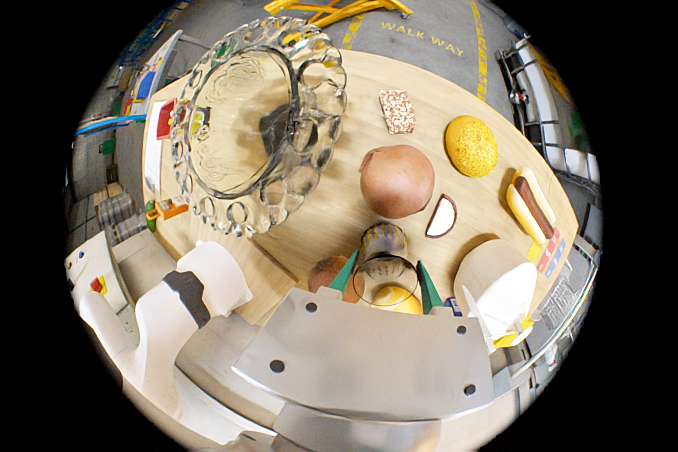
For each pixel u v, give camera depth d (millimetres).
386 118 160
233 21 662
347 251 237
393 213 138
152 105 251
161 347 100
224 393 179
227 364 255
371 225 216
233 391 195
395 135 172
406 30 559
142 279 297
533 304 165
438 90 135
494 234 171
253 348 53
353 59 146
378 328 69
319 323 71
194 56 892
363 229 220
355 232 225
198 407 103
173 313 151
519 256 101
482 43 351
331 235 235
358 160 193
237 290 287
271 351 54
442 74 651
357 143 186
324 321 73
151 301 131
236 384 216
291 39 692
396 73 142
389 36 624
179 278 194
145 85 267
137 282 273
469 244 187
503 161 136
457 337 55
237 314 403
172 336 130
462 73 590
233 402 168
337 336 65
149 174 338
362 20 595
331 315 76
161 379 60
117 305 99
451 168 166
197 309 192
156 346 92
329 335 65
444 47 537
